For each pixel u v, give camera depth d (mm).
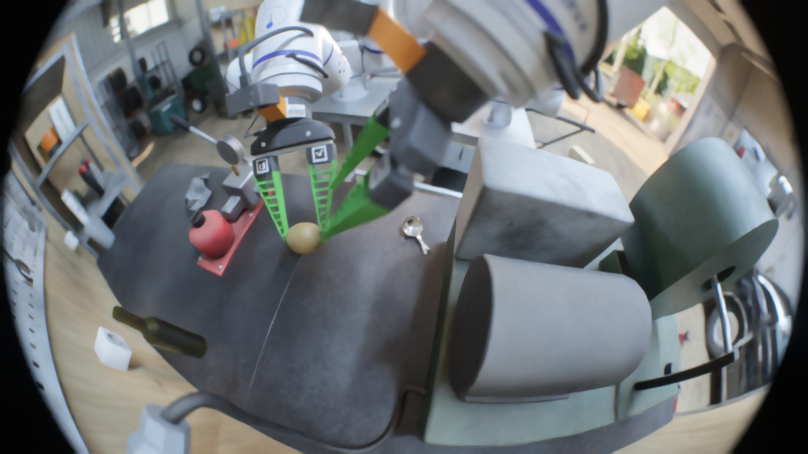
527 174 271
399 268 512
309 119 246
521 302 174
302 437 203
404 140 120
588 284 188
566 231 284
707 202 111
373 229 575
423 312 450
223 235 464
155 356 273
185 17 2627
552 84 99
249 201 560
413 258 528
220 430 192
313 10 80
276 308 435
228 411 98
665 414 178
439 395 265
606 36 59
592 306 167
